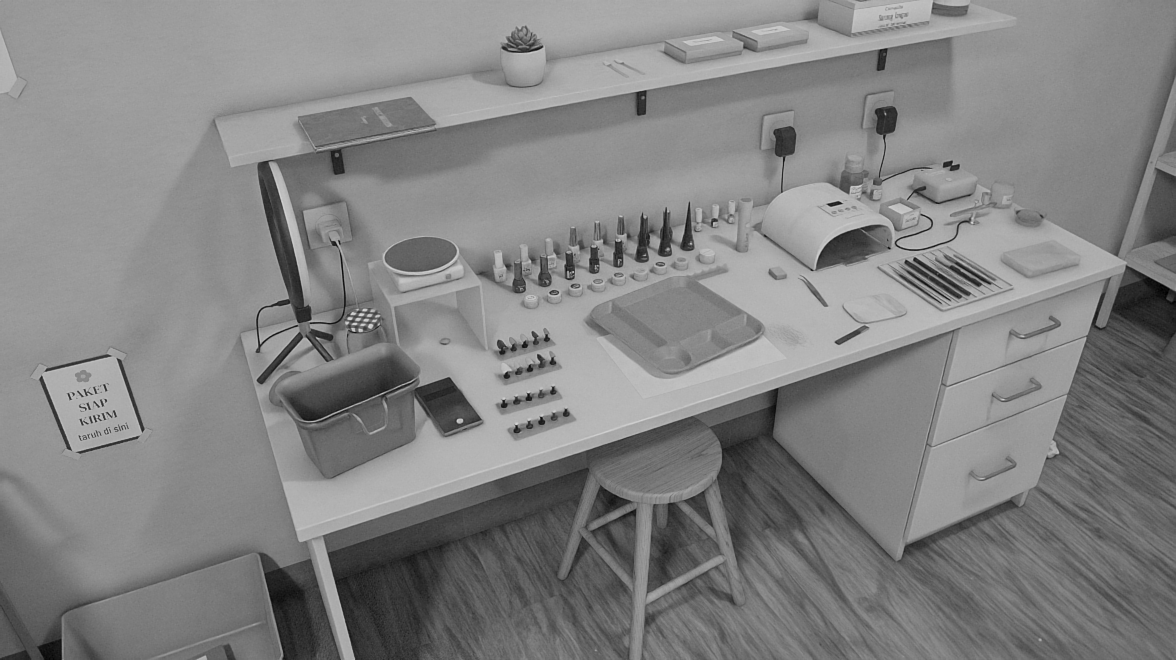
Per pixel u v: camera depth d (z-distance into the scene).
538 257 2.057
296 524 1.393
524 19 1.766
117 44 1.486
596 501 2.495
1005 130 2.504
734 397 1.655
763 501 2.480
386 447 1.514
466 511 2.353
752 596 2.213
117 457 1.858
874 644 2.087
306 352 1.773
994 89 2.406
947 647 2.073
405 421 1.510
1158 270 2.860
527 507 2.440
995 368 2.015
